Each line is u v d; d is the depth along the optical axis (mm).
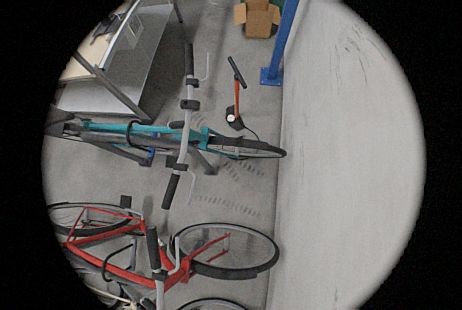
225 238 1052
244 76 1686
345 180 525
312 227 715
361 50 464
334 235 541
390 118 355
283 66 1707
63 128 833
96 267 634
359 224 429
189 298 1277
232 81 1675
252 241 1369
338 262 489
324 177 670
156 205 1438
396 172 328
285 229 1090
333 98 649
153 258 434
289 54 1478
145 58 1484
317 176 734
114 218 1417
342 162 554
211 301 1226
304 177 883
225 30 1824
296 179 1002
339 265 480
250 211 1418
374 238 364
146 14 1627
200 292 1288
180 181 1478
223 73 1697
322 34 768
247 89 1654
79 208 1435
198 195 1451
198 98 1641
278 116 1590
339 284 456
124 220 1125
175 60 1745
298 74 1161
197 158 930
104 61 857
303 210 841
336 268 492
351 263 428
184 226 1400
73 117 594
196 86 570
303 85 1037
